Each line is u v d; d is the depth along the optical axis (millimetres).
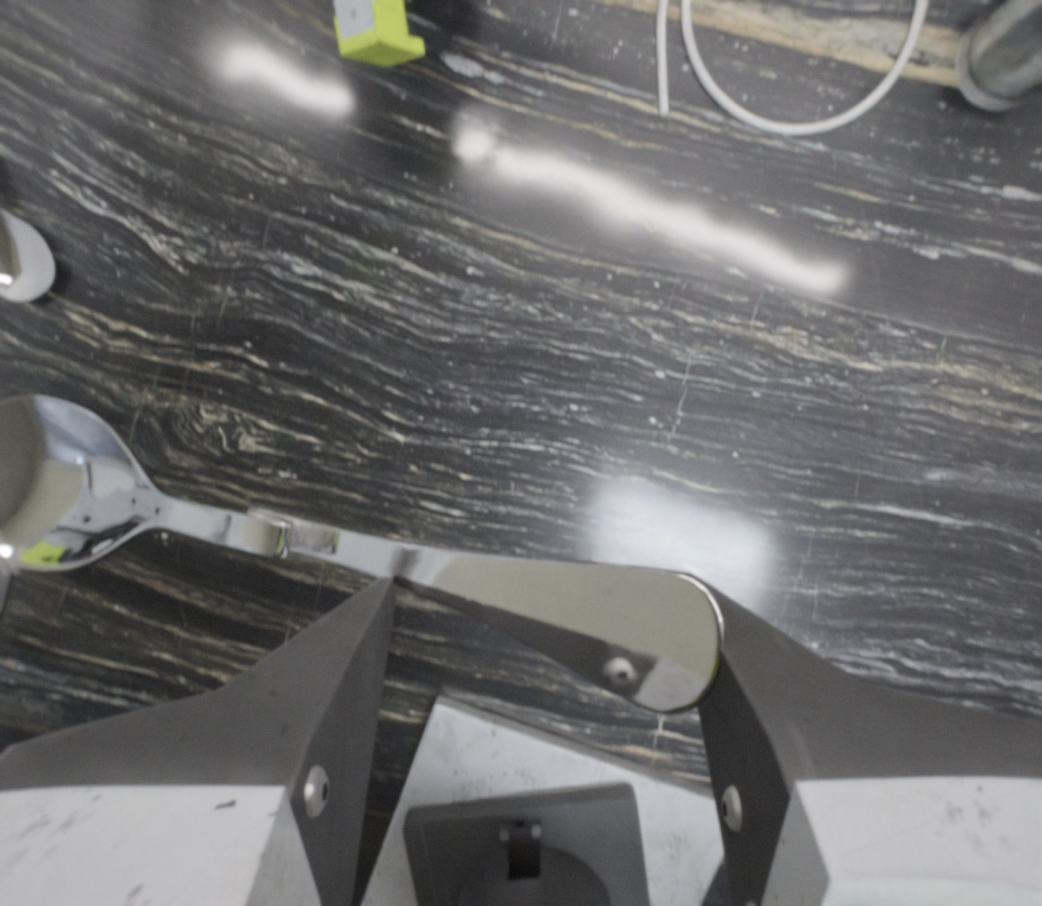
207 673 444
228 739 87
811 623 432
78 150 400
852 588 429
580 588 121
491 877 406
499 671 440
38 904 68
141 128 398
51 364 418
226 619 438
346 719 103
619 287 406
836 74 388
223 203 403
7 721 451
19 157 402
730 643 110
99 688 446
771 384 412
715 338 409
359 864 460
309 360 415
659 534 426
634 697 115
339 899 97
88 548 157
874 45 385
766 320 407
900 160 394
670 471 420
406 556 139
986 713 89
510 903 378
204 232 406
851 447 417
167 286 410
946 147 392
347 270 407
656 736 444
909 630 432
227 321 413
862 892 69
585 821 420
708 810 434
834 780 77
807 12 384
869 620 431
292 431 421
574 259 404
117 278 410
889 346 408
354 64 391
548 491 423
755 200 398
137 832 73
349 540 145
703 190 398
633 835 421
